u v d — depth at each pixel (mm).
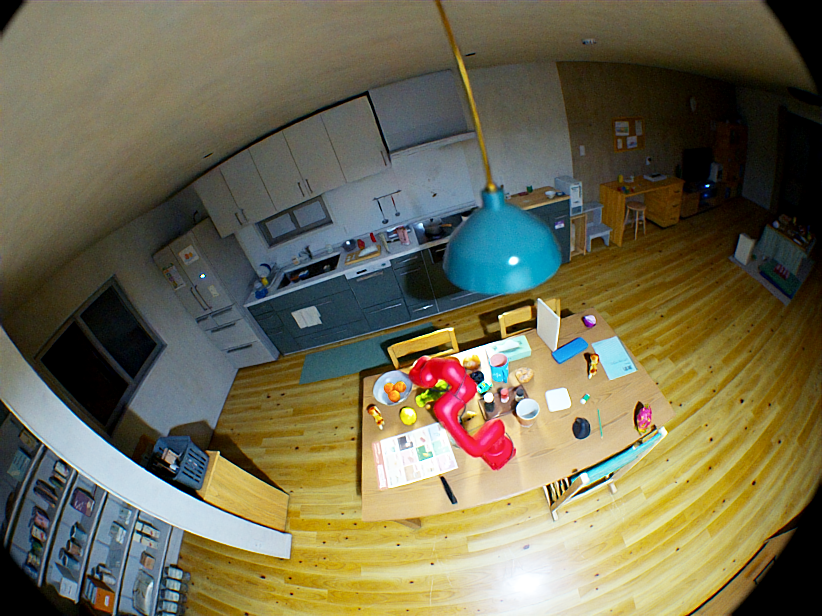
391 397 1366
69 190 447
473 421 1163
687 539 477
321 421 2226
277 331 2929
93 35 108
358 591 983
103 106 282
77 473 757
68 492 597
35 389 354
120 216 1414
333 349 2990
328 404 2370
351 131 2127
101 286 1567
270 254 3082
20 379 298
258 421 2391
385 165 2278
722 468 626
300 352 3126
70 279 1208
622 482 1022
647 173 2618
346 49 790
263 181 2295
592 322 1292
